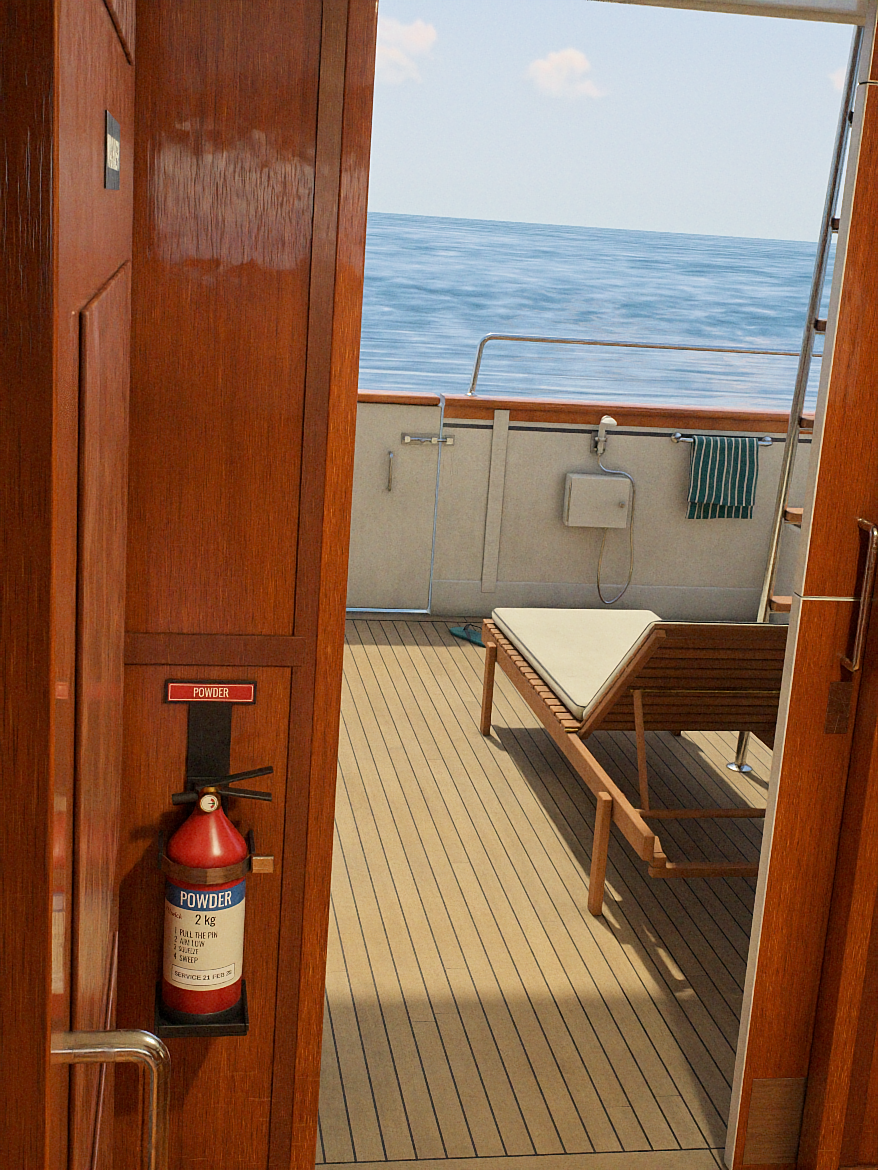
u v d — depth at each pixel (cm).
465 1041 296.4
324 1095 275.3
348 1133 264.5
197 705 216.2
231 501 210.5
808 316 414.6
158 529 209.8
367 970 321.4
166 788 218.9
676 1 368.9
